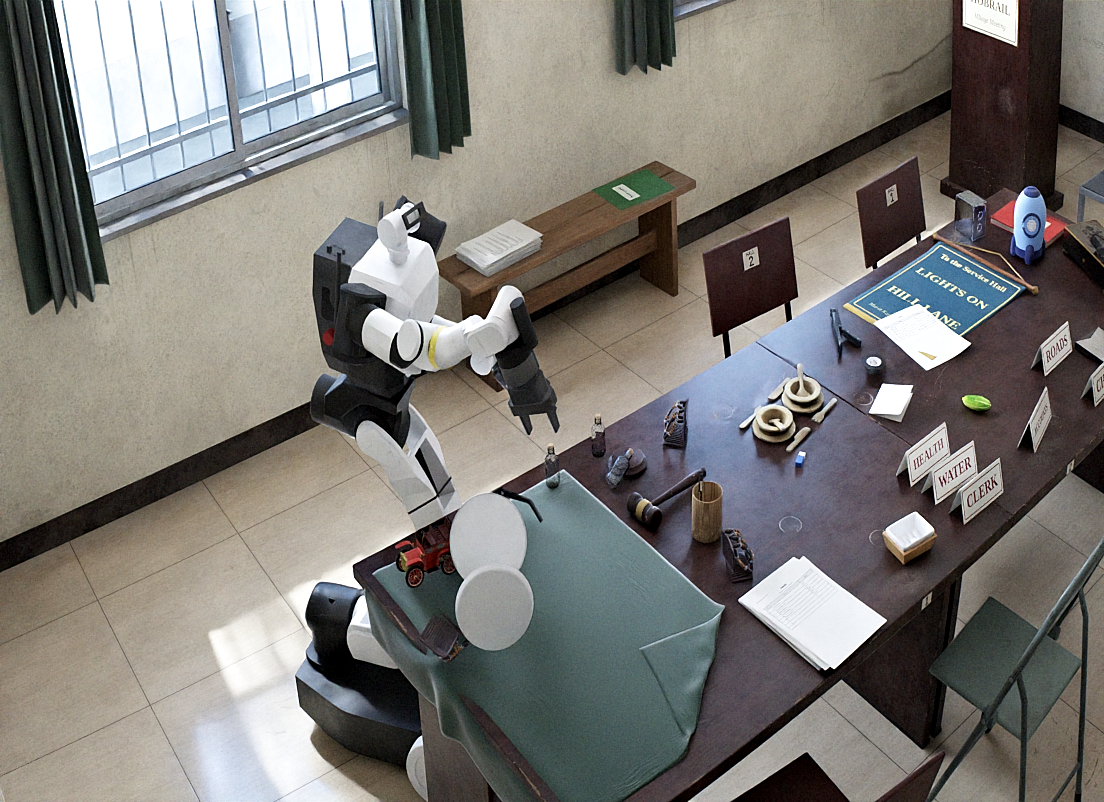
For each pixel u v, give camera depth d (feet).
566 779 8.874
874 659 11.934
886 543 10.040
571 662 9.831
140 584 15.942
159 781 13.179
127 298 16.418
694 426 12.021
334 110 17.515
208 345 17.121
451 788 11.037
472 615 9.829
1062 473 10.306
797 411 11.824
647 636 9.890
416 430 12.333
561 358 18.543
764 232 14.314
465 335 9.710
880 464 10.970
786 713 8.924
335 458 17.492
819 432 11.547
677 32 19.421
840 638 9.294
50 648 15.176
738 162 20.742
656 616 10.052
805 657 9.305
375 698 12.851
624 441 12.043
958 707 11.734
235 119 16.770
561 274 18.706
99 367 16.485
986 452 10.742
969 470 10.485
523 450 16.908
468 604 9.805
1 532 16.435
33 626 15.556
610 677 9.613
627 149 19.536
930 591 9.540
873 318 12.910
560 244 17.956
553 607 10.384
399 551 11.332
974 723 11.501
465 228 18.513
